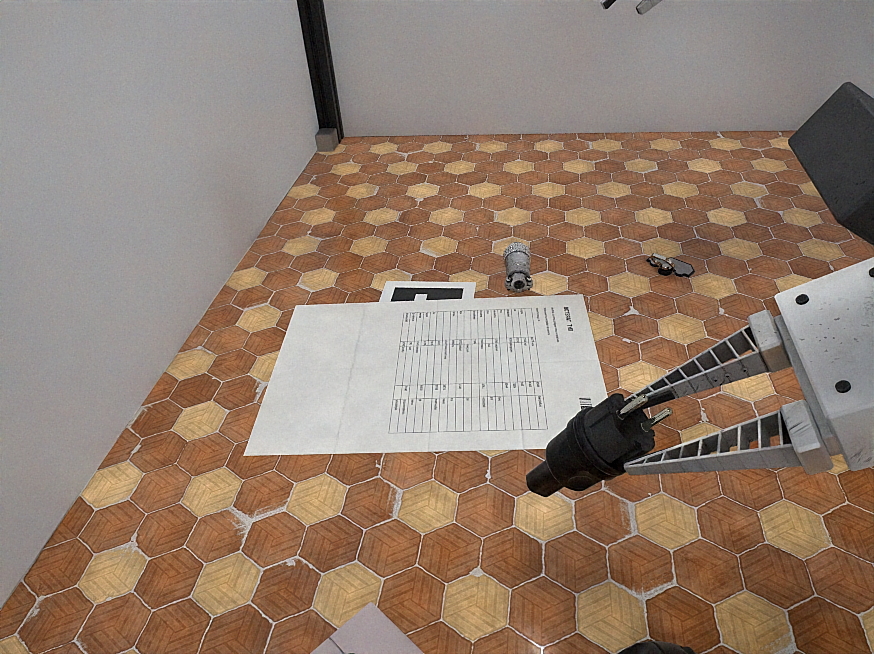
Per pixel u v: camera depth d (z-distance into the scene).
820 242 0.742
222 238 0.750
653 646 0.362
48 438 0.488
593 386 0.581
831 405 0.294
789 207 0.809
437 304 0.696
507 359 0.618
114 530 0.494
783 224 0.778
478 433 0.546
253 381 0.619
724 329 0.632
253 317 0.701
